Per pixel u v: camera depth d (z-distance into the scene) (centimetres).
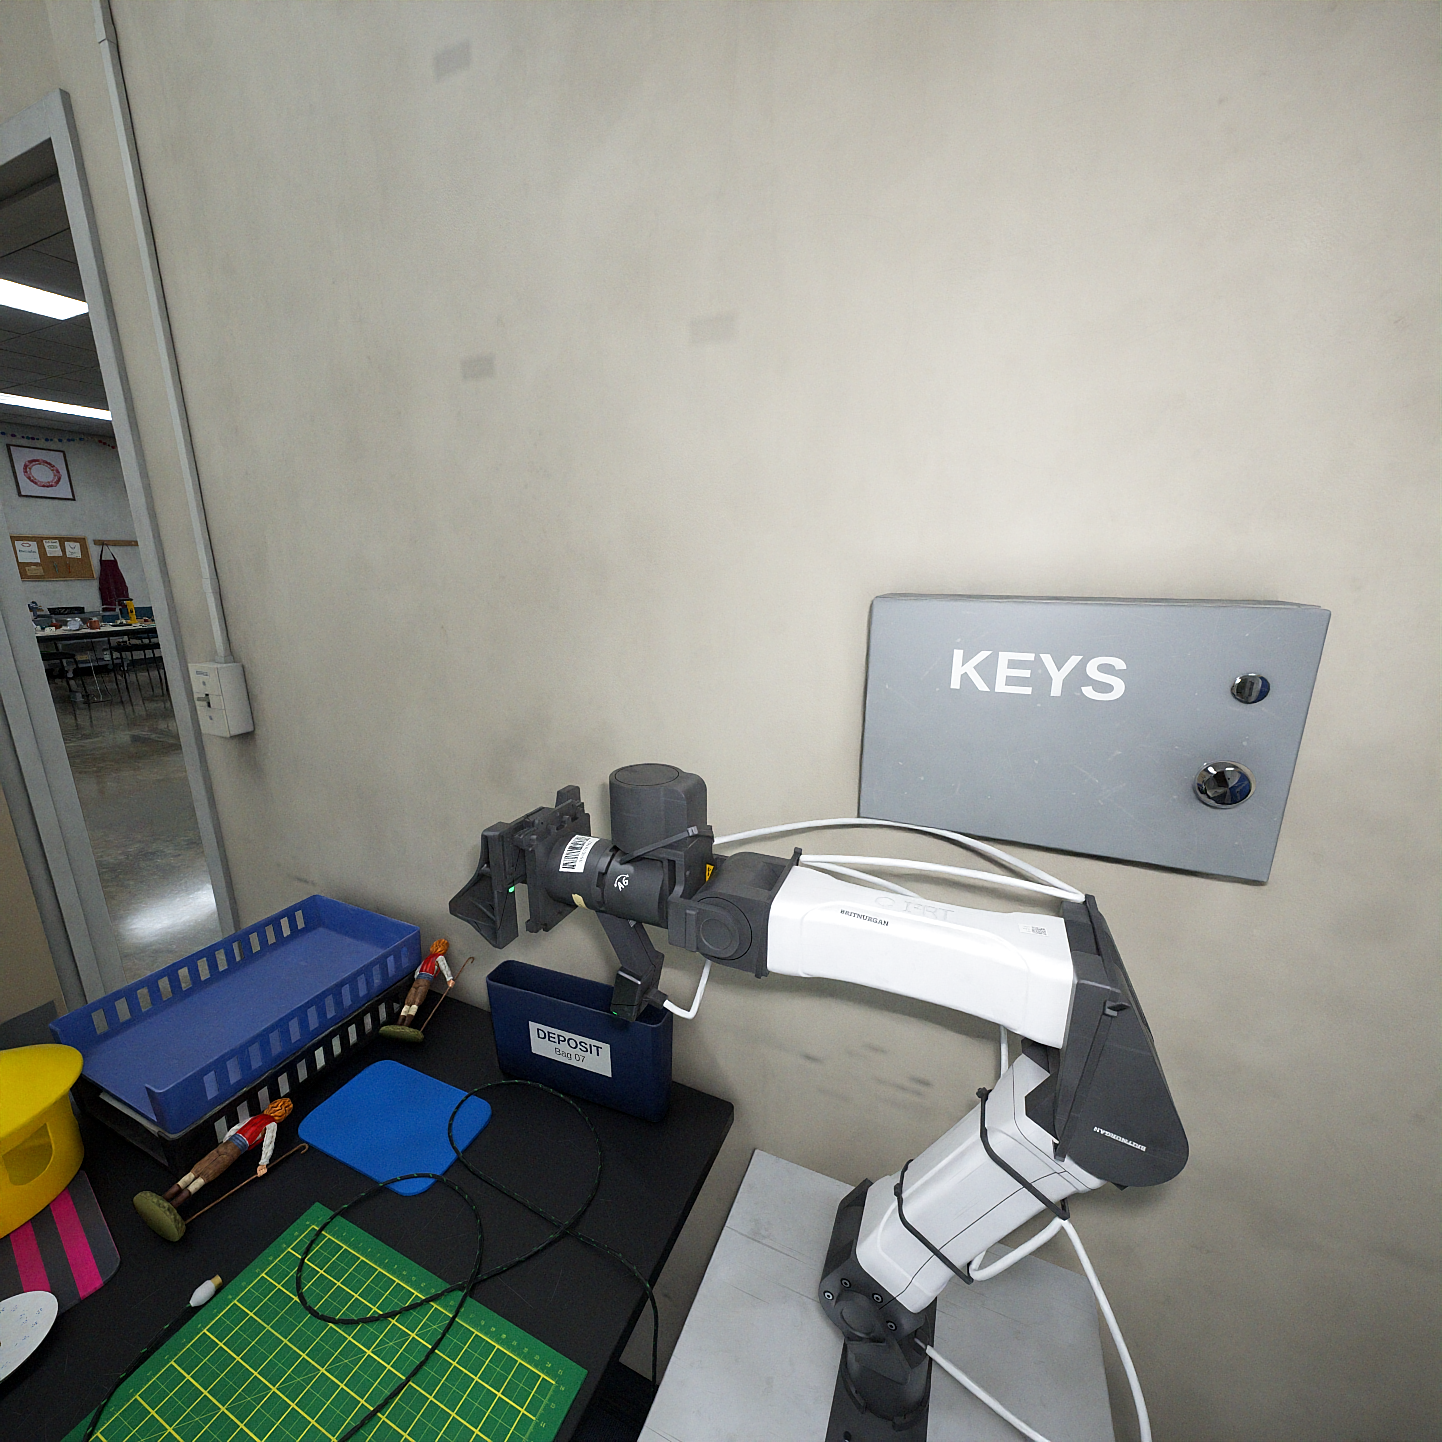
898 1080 71.9
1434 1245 53.8
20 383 581.4
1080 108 47.1
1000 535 55.5
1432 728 46.6
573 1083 81.5
